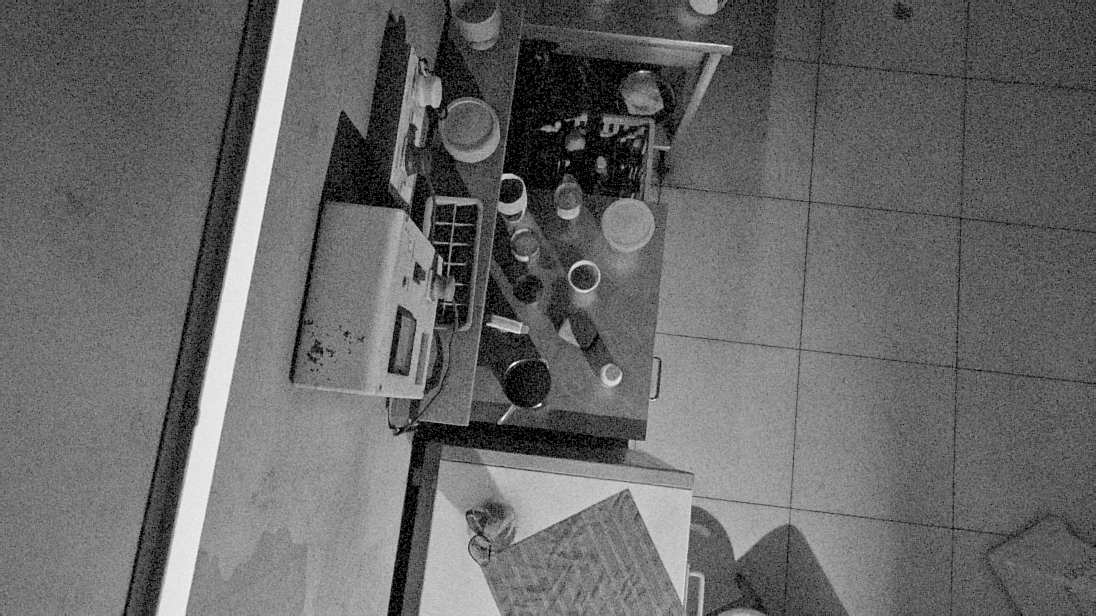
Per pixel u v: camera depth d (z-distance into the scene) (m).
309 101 0.737
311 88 0.738
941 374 2.303
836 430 2.274
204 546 0.622
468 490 1.403
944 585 2.199
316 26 0.733
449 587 1.374
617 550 1.384
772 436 2.271
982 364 2.309
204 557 0.623
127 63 0.448
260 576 0.747
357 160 0.910
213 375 0.561
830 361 2.310
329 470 0.943
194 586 0.608
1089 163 2.419
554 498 1.401
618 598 1.370
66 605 0.451
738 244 2.373
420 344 0.960
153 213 0.492
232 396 0.641
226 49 0.563
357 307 0.776
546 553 1.383
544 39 1.695
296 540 0.849
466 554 1.384
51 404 0.416
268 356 0.707
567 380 1.501
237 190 0.583
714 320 2.331
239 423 0.661
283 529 0.802
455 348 1.210
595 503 1.399
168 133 0.499
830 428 2.275
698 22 1.579
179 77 0.505
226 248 0.575
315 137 0.763
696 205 2.394
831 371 2.304
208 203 0.562
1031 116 2.446
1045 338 2.323
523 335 1.435
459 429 2.149
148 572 0.533
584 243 1.549
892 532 2.224
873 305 2.340
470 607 1.368
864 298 2.343
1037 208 2.393
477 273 1.232
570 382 1.500
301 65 0.707
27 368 0.395
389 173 0.928
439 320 1.215
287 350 0.754
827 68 2.474
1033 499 2.241
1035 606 2.129
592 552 1.383
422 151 0.966
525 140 1.872
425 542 1.448
